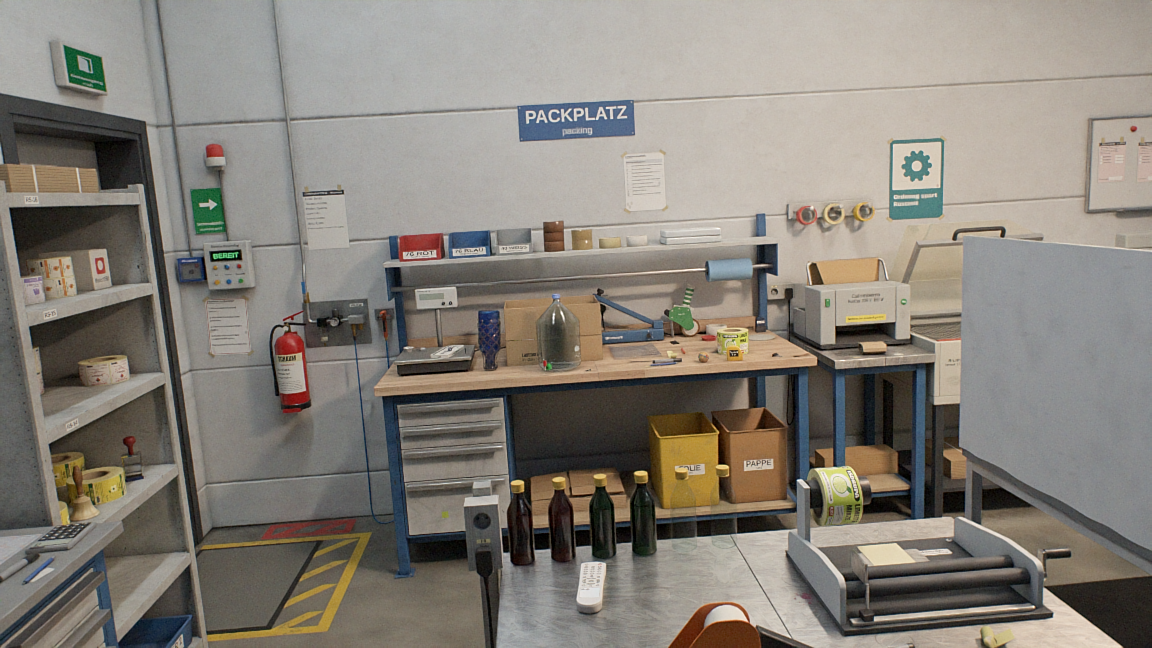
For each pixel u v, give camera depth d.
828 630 1.500
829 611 1.548
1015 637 1.443
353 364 4.251
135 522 2.938
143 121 3.842
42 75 3.064
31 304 2.289
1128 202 4.352
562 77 4.088
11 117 2.860
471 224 4.175
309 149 4.067
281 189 4.090
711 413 4.084
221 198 4.071
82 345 2.828
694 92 4.140
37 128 3.100
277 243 4.130
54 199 2.248
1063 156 4.309
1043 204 4.344
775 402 4.426
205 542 4.166
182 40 3.951
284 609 3.421
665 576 1.745
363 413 4.295
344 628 3.239
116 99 3.615
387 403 3.536
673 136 4.168
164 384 2.849
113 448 2.891
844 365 3.702
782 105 4.177
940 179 4.286
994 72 4.217
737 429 4.133
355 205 4.124
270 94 4.015
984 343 2.558
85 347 2.829
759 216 4.195
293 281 4.165
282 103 4.025
